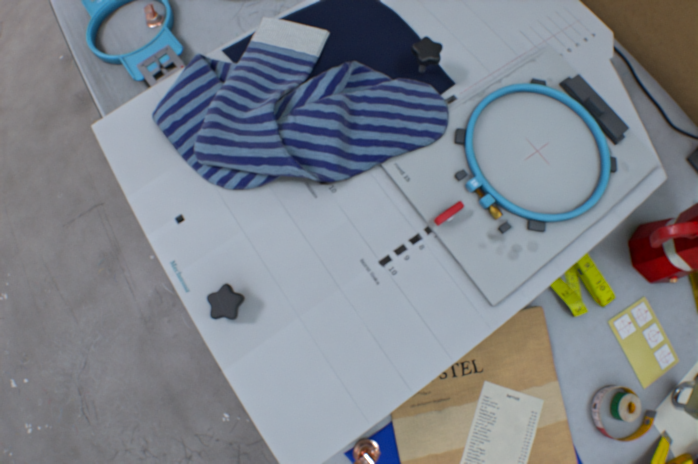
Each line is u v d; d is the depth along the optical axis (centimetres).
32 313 130.3
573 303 45.8
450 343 36.7
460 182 40.6
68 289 132.9
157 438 119.5
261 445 119.4
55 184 144.4
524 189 40.4
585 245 39.3
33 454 116.4
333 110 40.1
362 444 42.4
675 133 54.1
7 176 145.6
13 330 128.4
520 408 43.3
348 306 37.7
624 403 41.9
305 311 37.6
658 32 51.8
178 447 118.9
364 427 34.7
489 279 37.8
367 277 38.5
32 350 126.6
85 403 122.1
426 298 37.9
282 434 34.5
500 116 42.8
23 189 143.9
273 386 35.7
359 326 37.2
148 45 56.0
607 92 44.7
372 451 40.5
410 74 44.9
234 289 38.1
